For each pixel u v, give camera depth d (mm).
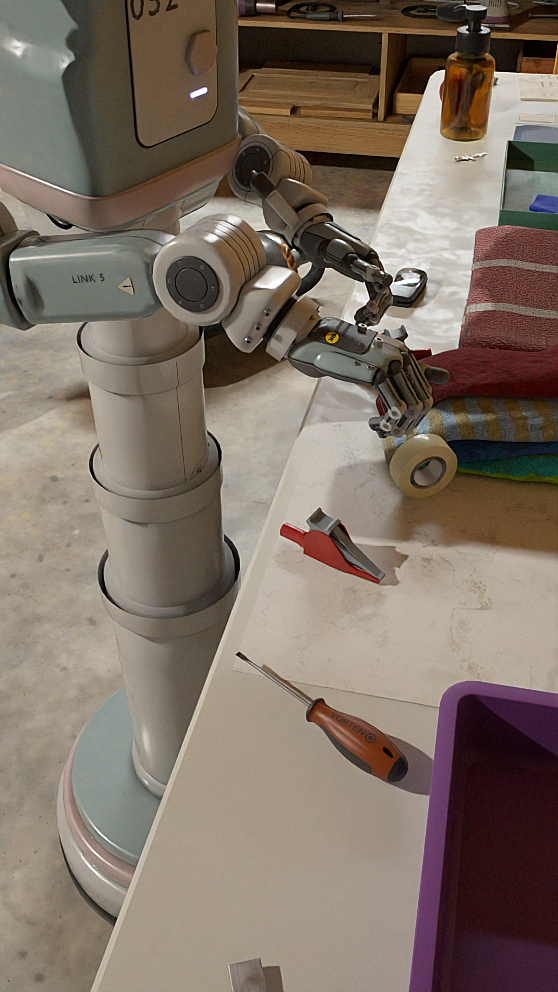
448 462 803
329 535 753
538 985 507
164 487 936
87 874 1250
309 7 3048
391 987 510
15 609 1736
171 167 733
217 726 641
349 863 565
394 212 1277
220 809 593
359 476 844
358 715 647
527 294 1055
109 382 856
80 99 647
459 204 1295
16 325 649
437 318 1058
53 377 2331
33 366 2371
